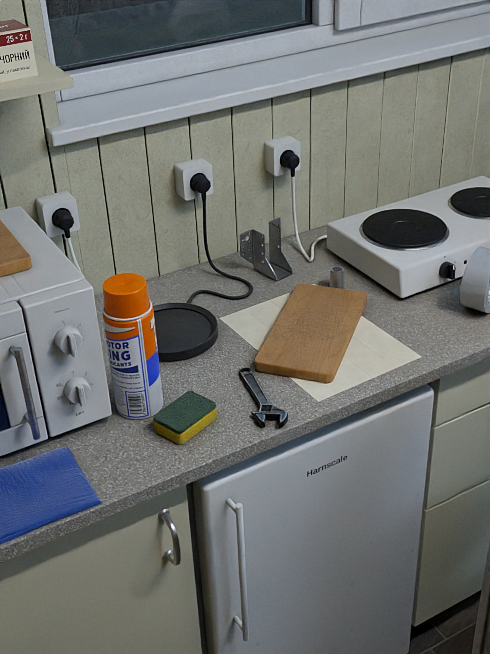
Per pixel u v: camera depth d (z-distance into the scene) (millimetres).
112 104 1737
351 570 1772
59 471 1380
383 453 1645
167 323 1717
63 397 1411
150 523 1435
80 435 1462
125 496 1336
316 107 1930
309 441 1527
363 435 1589
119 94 1788
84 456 1416
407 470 1711
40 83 1388
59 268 1392
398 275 1757
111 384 1580
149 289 1864
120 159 1743
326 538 1677
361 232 1880
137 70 1810
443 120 2144
